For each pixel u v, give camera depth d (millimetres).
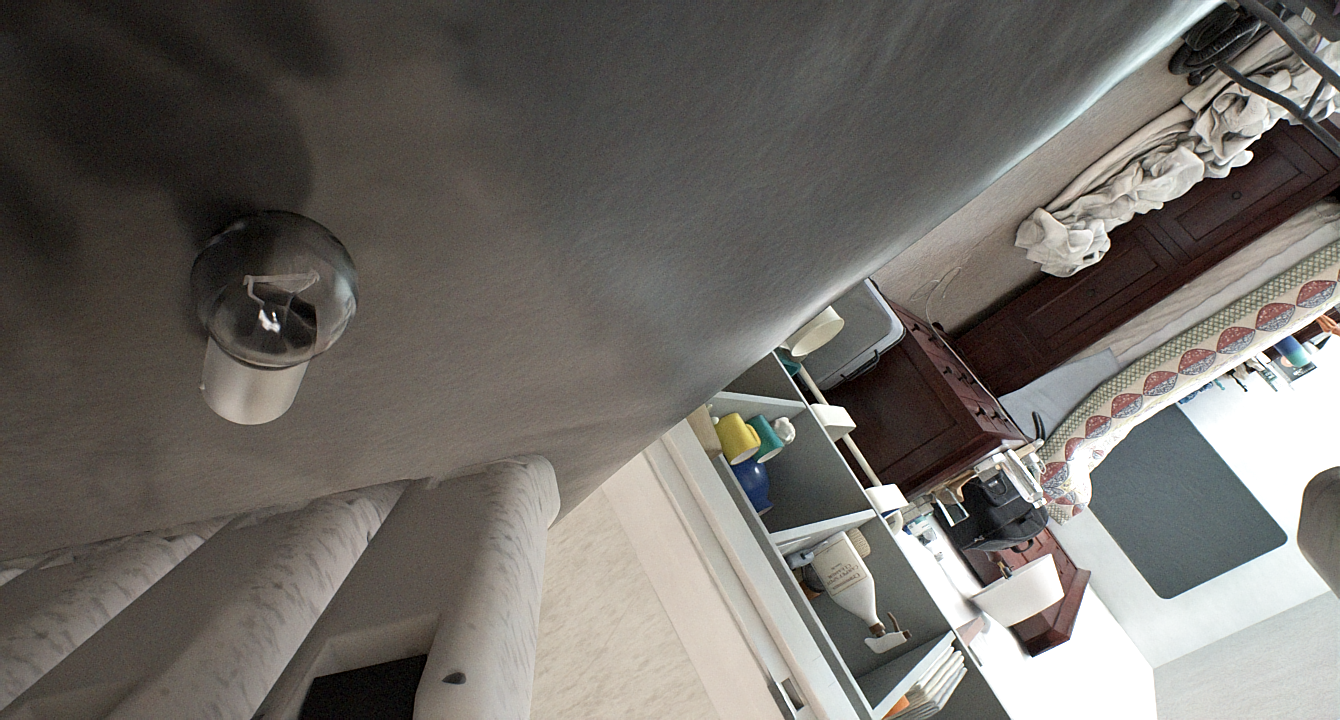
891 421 2654
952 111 191
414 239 140
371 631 52
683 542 738
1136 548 6122
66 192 100
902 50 163
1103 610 6190
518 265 163
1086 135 2586
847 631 1987
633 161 152
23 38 83
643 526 758
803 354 2303
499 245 154
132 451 153
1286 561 5830
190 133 102
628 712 766
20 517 154
